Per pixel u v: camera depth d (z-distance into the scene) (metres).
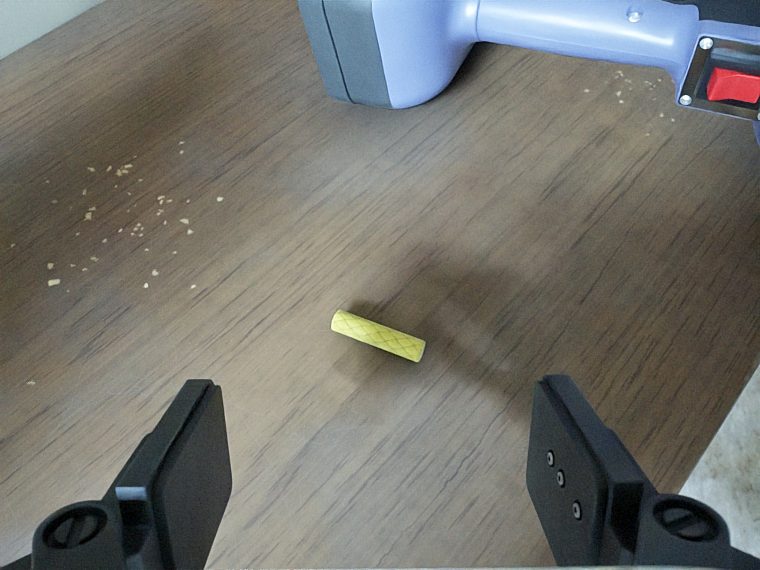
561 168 0.225
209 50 0.286
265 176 0.235
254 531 0.160
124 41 0.297
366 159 0.236
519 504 0.158
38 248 0.223
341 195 0.226
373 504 0.161
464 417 0.173
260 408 0.180
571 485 0.101
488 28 0.211
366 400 0.179
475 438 0.170
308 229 0.218
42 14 0.304
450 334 0.189
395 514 0.159
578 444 0.099
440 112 0.248
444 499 0.161
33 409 0.185
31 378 0.191
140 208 0.230
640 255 0.200
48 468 0.174
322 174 0.233
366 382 0.182
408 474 0.165
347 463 0.168
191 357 0.191
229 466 0.130
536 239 0.207
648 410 0.170
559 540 0.107
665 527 0.082
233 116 0.257
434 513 0.159
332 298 0.200
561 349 0.183
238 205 0.227
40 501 0.168
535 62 0.262
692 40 0.176
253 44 0.286
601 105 0.243
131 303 0.205
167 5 0.313
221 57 0.282
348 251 0.211
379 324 0.185
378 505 0.161
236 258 0.213
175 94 0.269
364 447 0.171
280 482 0.167
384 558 0.153
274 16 0.298
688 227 0.205
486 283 0.199
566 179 0.222
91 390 0.187
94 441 0.178
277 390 0.183
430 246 0.209
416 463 0.167
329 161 0.237
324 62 0.227
